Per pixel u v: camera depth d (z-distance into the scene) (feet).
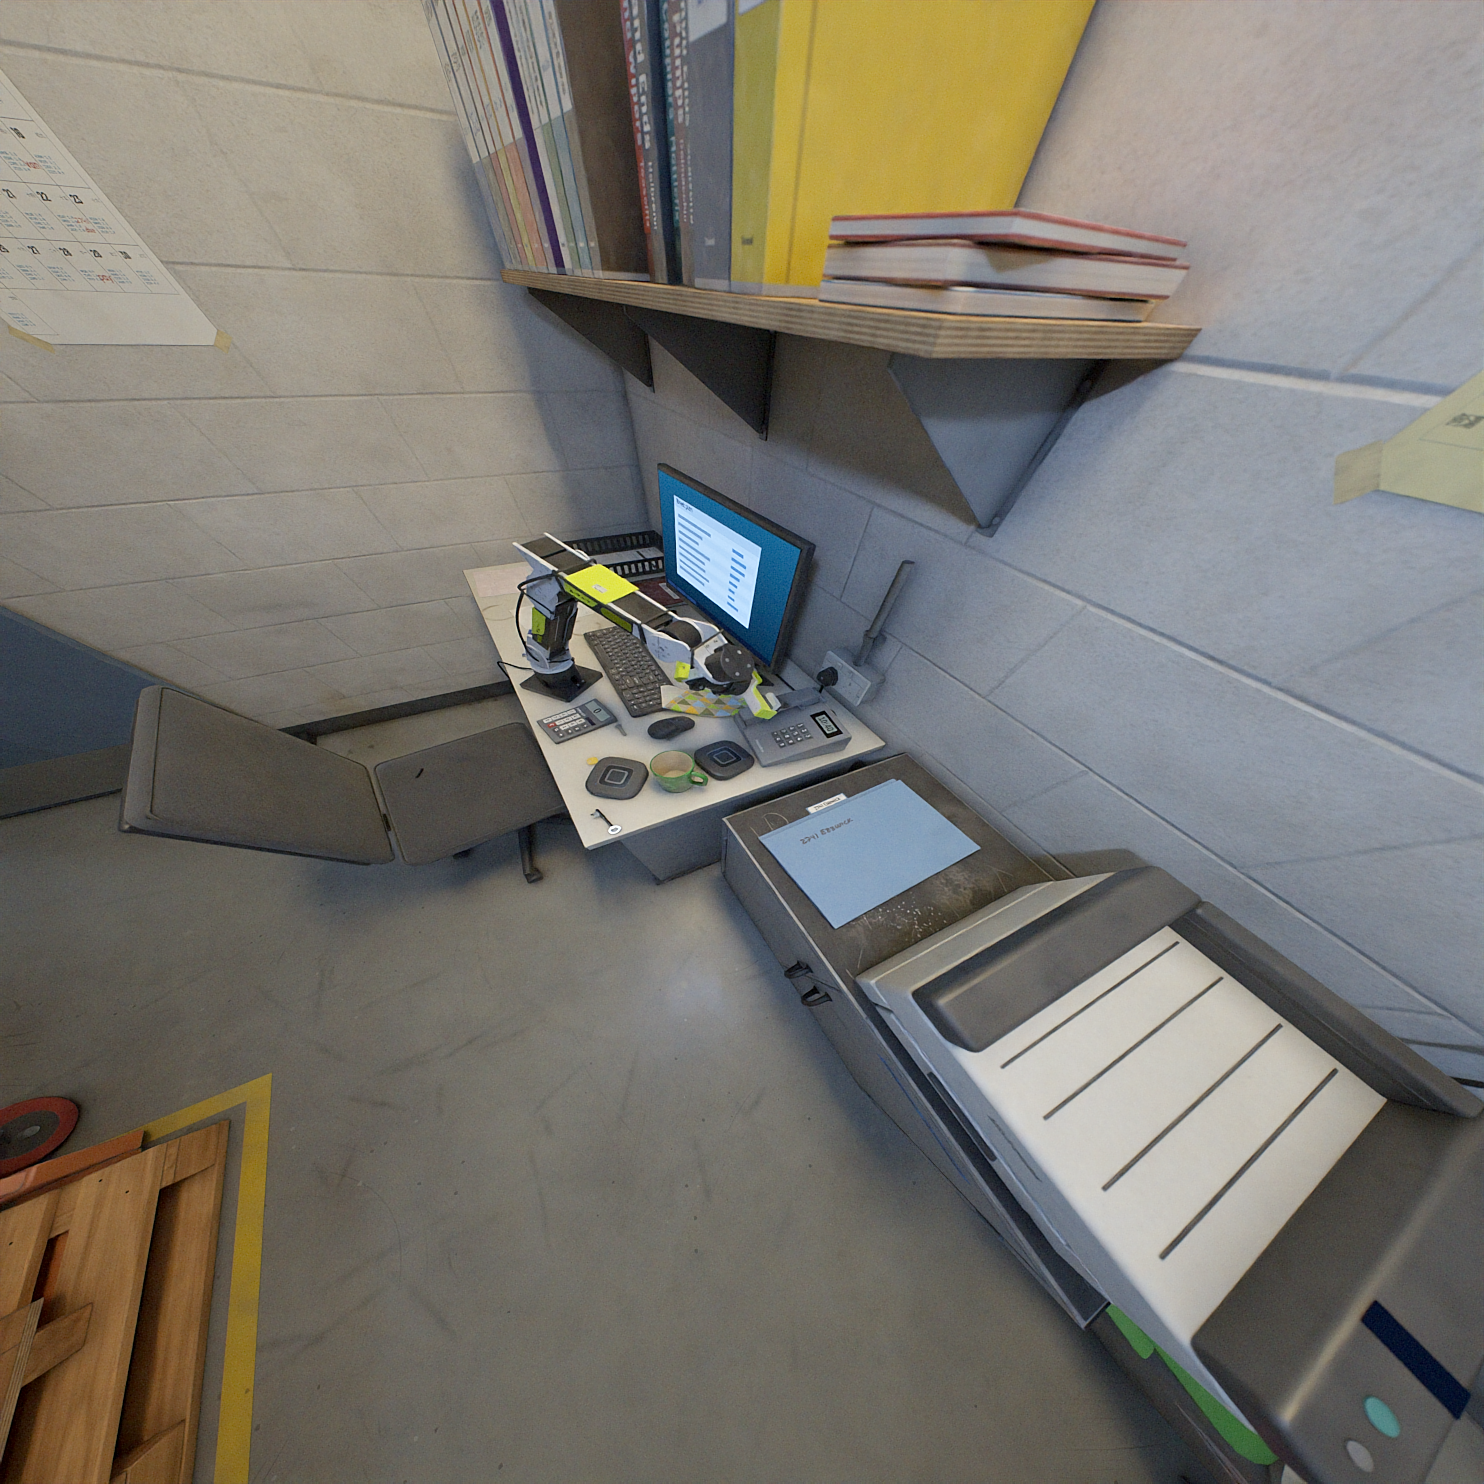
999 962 1.220
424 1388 2.379
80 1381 2.111
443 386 3.131
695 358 1.953
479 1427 2.307
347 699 5.212
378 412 3.116
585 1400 2.376
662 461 3.665
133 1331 2.243
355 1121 3.098
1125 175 0.945
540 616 2.144
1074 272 0.810
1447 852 1.032
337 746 5.433
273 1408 2.318
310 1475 2.196
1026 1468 2.297
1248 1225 0.990
